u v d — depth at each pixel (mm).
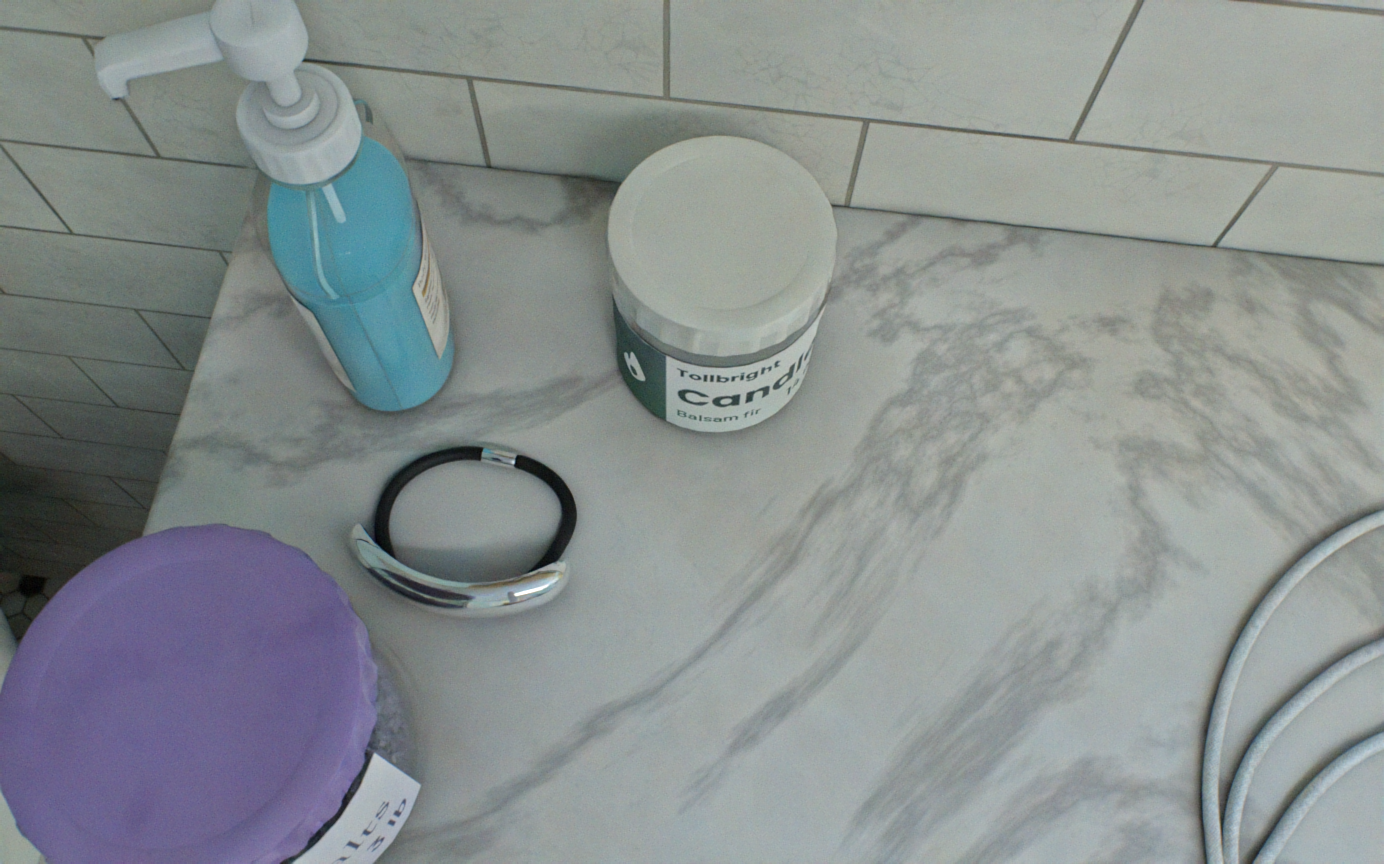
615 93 448
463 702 408
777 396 430
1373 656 412
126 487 975
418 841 390
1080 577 427
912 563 429
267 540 326
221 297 472
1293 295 475
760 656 415
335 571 426
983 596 424
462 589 405
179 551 325
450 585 406
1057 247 483
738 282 378
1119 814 395
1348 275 479
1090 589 426
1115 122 428
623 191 391
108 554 325
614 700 409
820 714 407
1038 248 483
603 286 474
